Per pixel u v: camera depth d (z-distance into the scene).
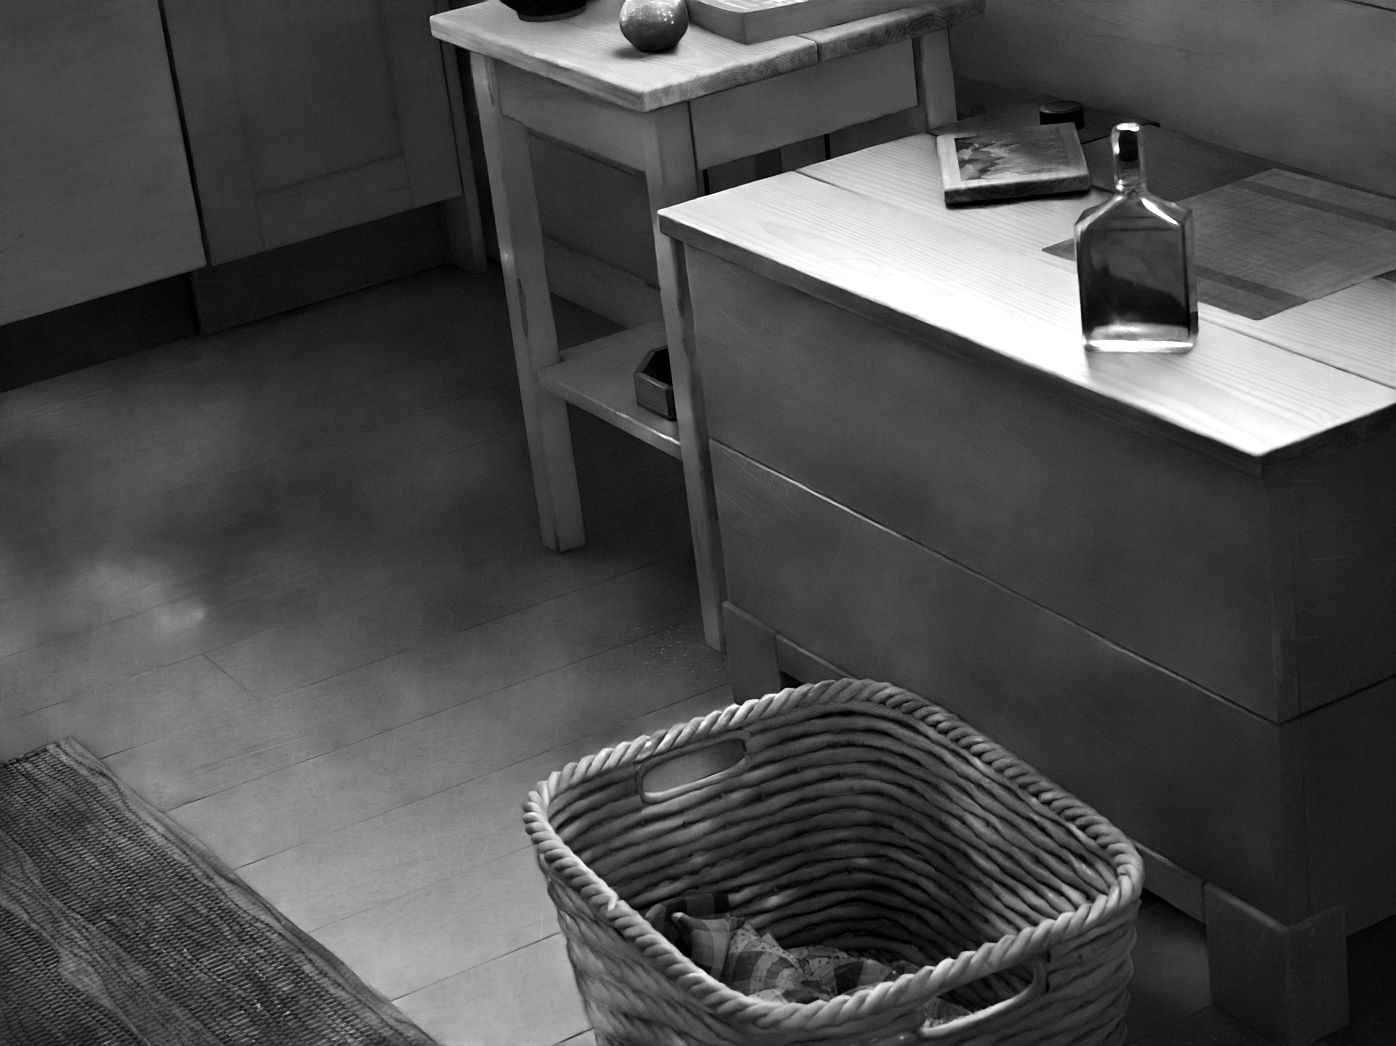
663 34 2.778
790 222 2.602
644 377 2.972
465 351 3.783
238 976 2.505
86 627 3.171
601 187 3.753
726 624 2.816
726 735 2.353
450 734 2.862
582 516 3.284
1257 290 2.329
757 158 3.186
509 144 3.036
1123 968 2.090
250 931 2.567
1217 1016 2.305
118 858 2.707
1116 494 2.237
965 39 3.004
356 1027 2.415
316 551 3.280
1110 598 2.284
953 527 2.442
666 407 2.946
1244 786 2.210
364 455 3.512
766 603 2.750
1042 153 2.636
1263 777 2.187
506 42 2.895
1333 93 2.574
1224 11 2.662
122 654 3.102
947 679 2.520
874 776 2.384
